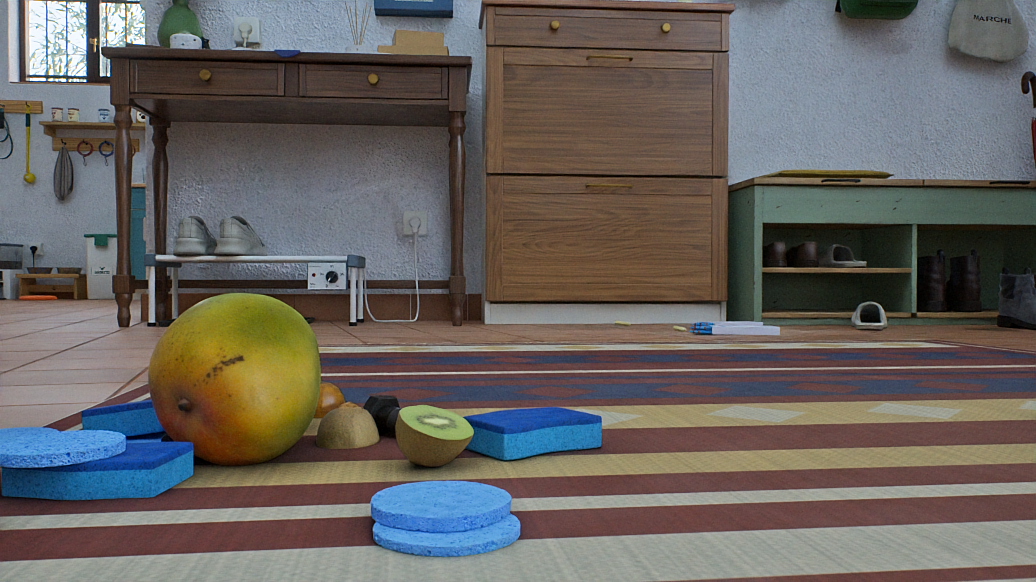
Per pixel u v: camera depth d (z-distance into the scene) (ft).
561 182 8.894
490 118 8.819
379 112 8.778
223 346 2.001
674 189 8.998
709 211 9.045
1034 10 10.286
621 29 8.934
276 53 8.108
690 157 9.019
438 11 9.487
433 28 9.672
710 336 7.057
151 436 2.359
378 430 2.483
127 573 1.315
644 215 8.986
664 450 2.271
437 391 3.458
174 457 1.873
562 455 2.202
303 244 9.581
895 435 2.503
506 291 8.860
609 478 1.948
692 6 8.945
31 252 19.797
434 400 3.199
